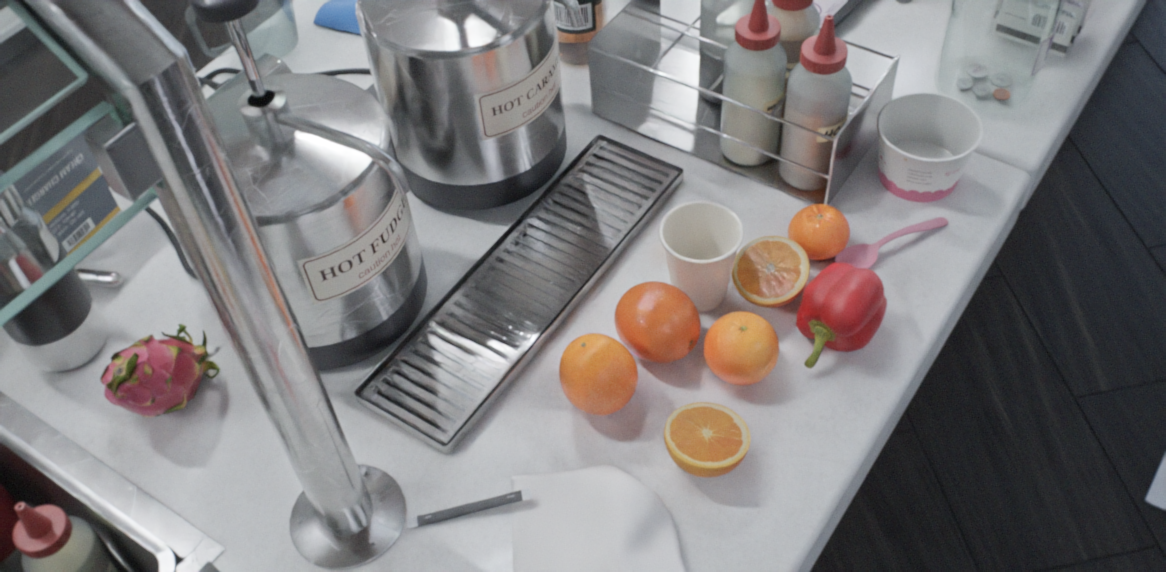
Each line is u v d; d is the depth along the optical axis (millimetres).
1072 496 1932
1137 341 2129
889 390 1044
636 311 1032
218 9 844
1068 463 1973
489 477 1009
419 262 1104
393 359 1084
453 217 1218
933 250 1149
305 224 932
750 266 1104
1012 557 1868
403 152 1181
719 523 968
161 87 590
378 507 989
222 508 1005
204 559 972
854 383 1051
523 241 1172
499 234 1198
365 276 1012
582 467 1011
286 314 761
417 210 1228
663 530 953
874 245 1142
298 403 818
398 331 1095
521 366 1075
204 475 1028
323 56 1409
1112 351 2118
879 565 1872
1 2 572
